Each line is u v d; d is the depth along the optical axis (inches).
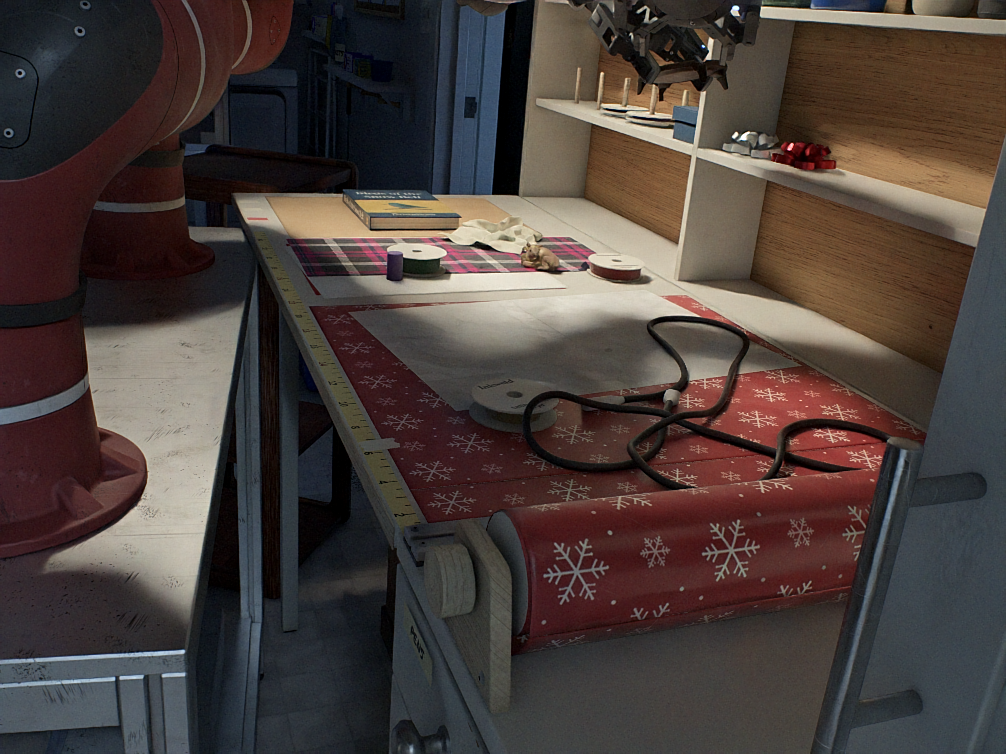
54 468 26.77
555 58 70.00
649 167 65.01
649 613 20.72
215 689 58.71
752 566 21.35
